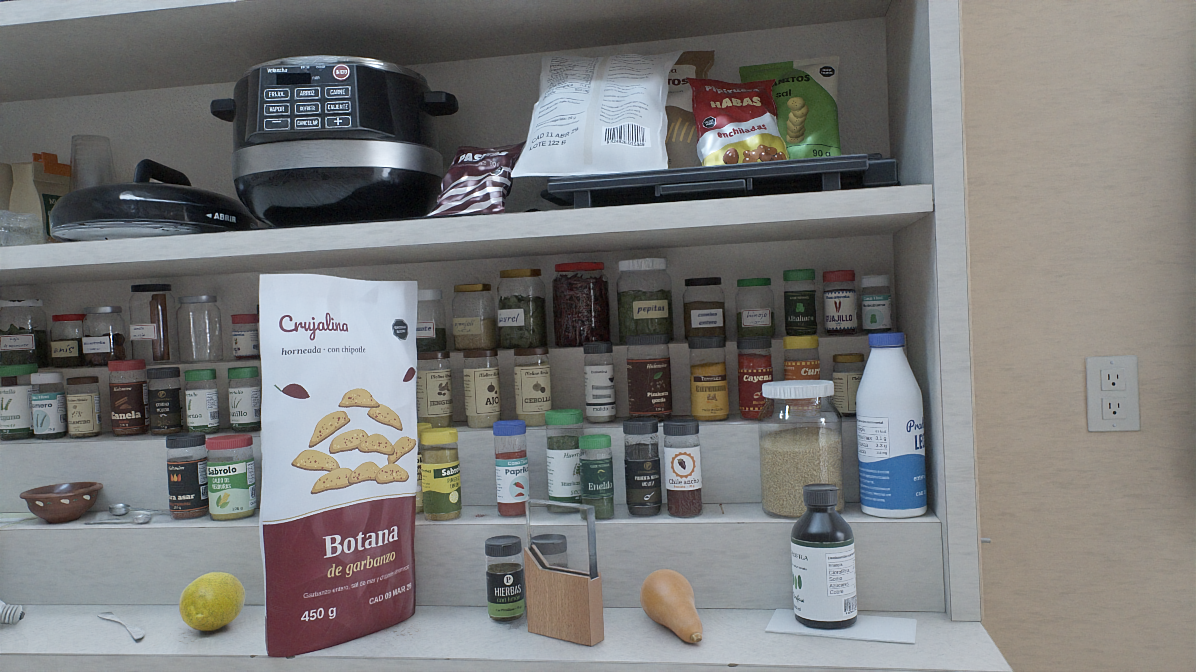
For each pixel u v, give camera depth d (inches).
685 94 54.27
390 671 43.33
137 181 57.78
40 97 68.46
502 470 50.91
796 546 44.49
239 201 60.07
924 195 44.15
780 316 60.04
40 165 64.82
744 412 53.31
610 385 54.91
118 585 53.96
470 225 48.20
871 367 47.48
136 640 47.71
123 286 68.39
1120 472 56.79
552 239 49.27
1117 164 56.19
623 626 45.89
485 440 54.44
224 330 67.09
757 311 57.07
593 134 48.83
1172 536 56.42
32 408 61.40
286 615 44.06
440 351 57.40
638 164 48.15
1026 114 56.98
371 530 46.26
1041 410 57.45
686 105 53.92
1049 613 57.81
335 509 45.03
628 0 52.61
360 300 49.26
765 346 52.88
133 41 56.16
